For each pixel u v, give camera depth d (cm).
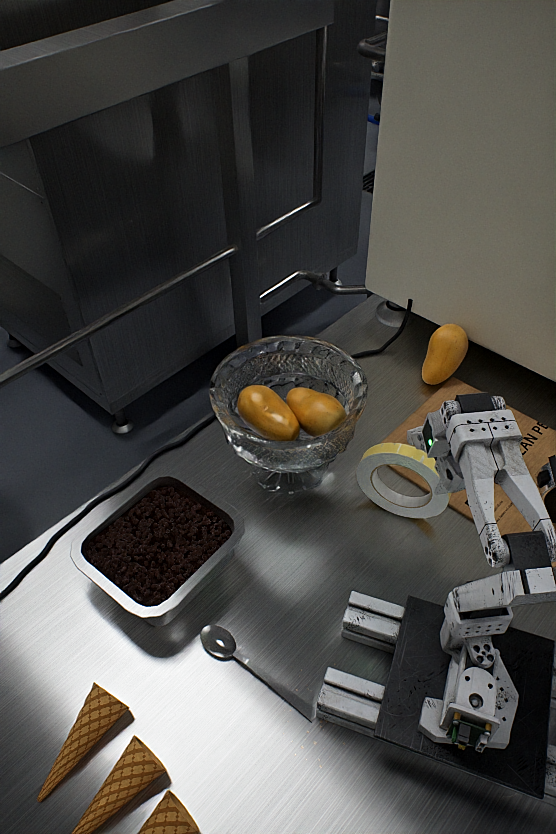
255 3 142.1
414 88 86.8
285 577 81.6
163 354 204.2
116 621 78.0
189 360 215.0
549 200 82.3
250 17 142.9
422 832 62.7
